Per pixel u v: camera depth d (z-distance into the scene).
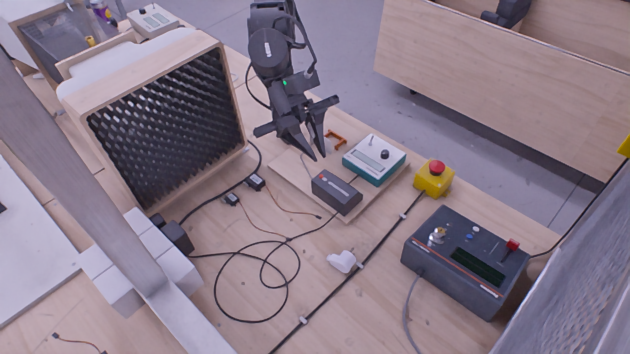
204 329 0.687
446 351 0.780
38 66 1.141
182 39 0.853
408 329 0.809
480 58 1.918
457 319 0.818
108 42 0.974
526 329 0.562
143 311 0.851
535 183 2.040
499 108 1.974
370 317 0.826
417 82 2.225
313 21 3.103
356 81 2.616
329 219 0.956
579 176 2.059
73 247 0.942
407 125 2.339
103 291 0.747
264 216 0.994
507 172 2.091
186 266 0.773
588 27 2.020
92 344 0.810
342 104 2.476
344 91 2.555
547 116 1.837
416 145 2.235
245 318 0.834
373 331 0.808
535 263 0.891
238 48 2.902
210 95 0.948
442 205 0.941
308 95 1.285
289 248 0.934
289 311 0.840
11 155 1.157
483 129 2.296
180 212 1.010
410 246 0.830
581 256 0.524
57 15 1.373
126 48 0.972
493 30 1.815
